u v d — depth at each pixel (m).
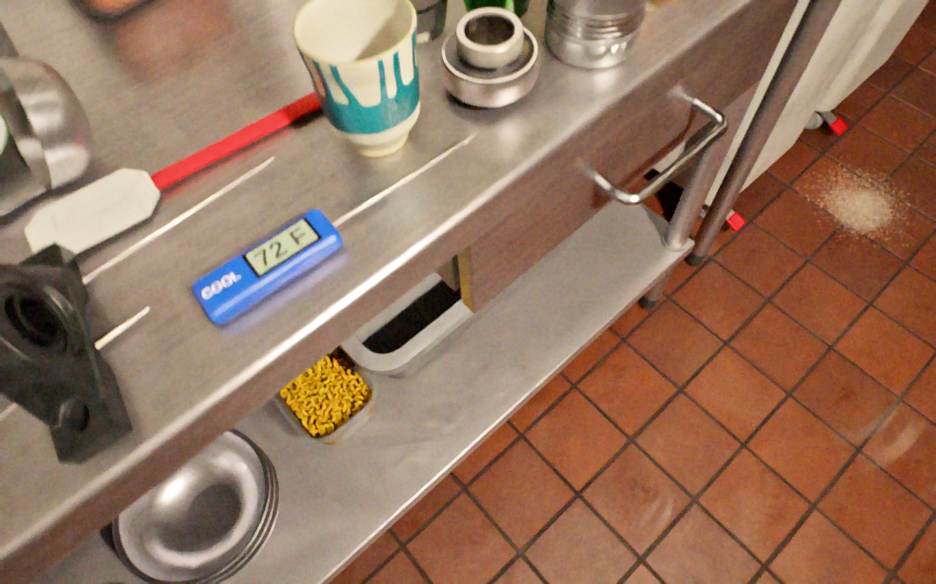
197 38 0.550
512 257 0.578
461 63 0.466
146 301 0.412
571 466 1.242
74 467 0.357
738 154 1.155
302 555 0.943
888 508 1.177
